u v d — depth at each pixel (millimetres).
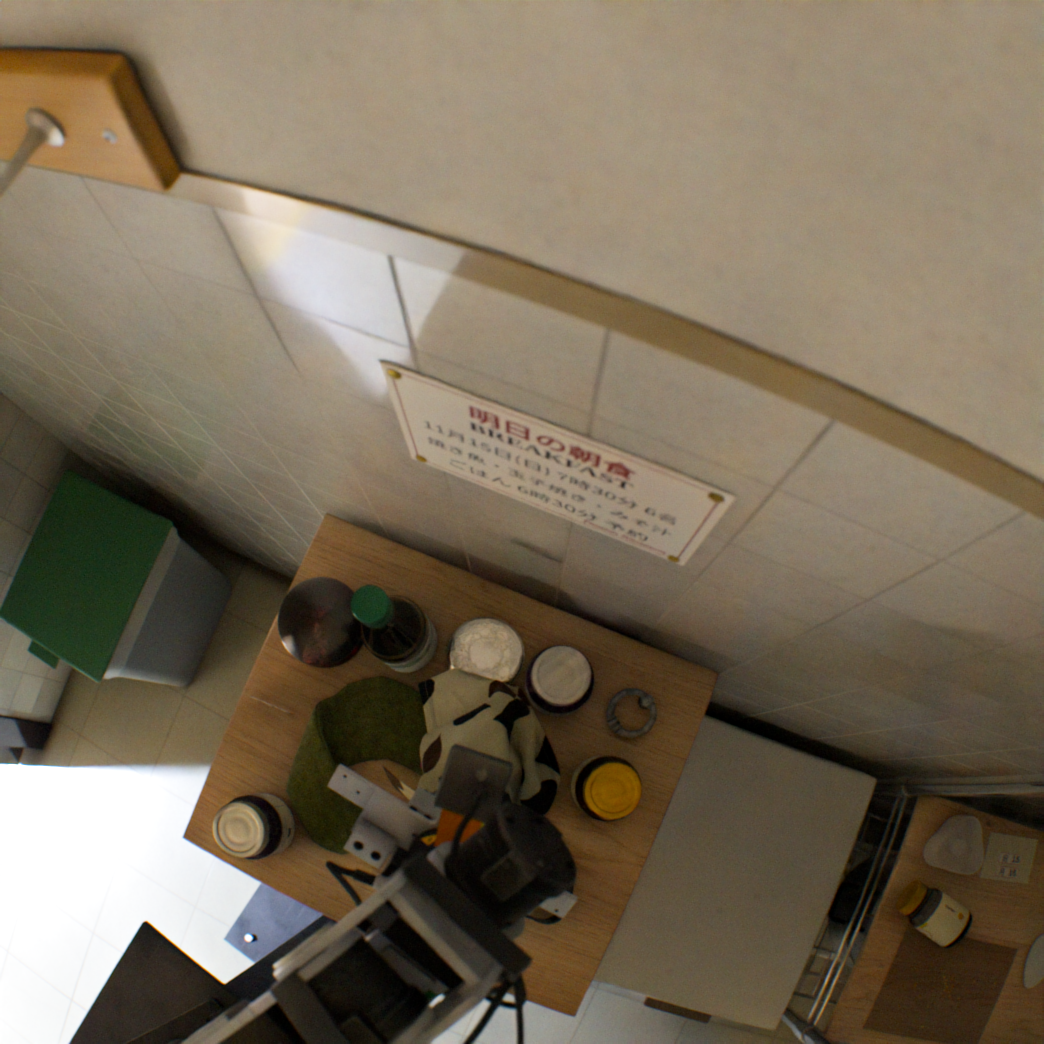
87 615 1309
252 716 788
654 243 253
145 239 399
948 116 152
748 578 525
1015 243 176
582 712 791
